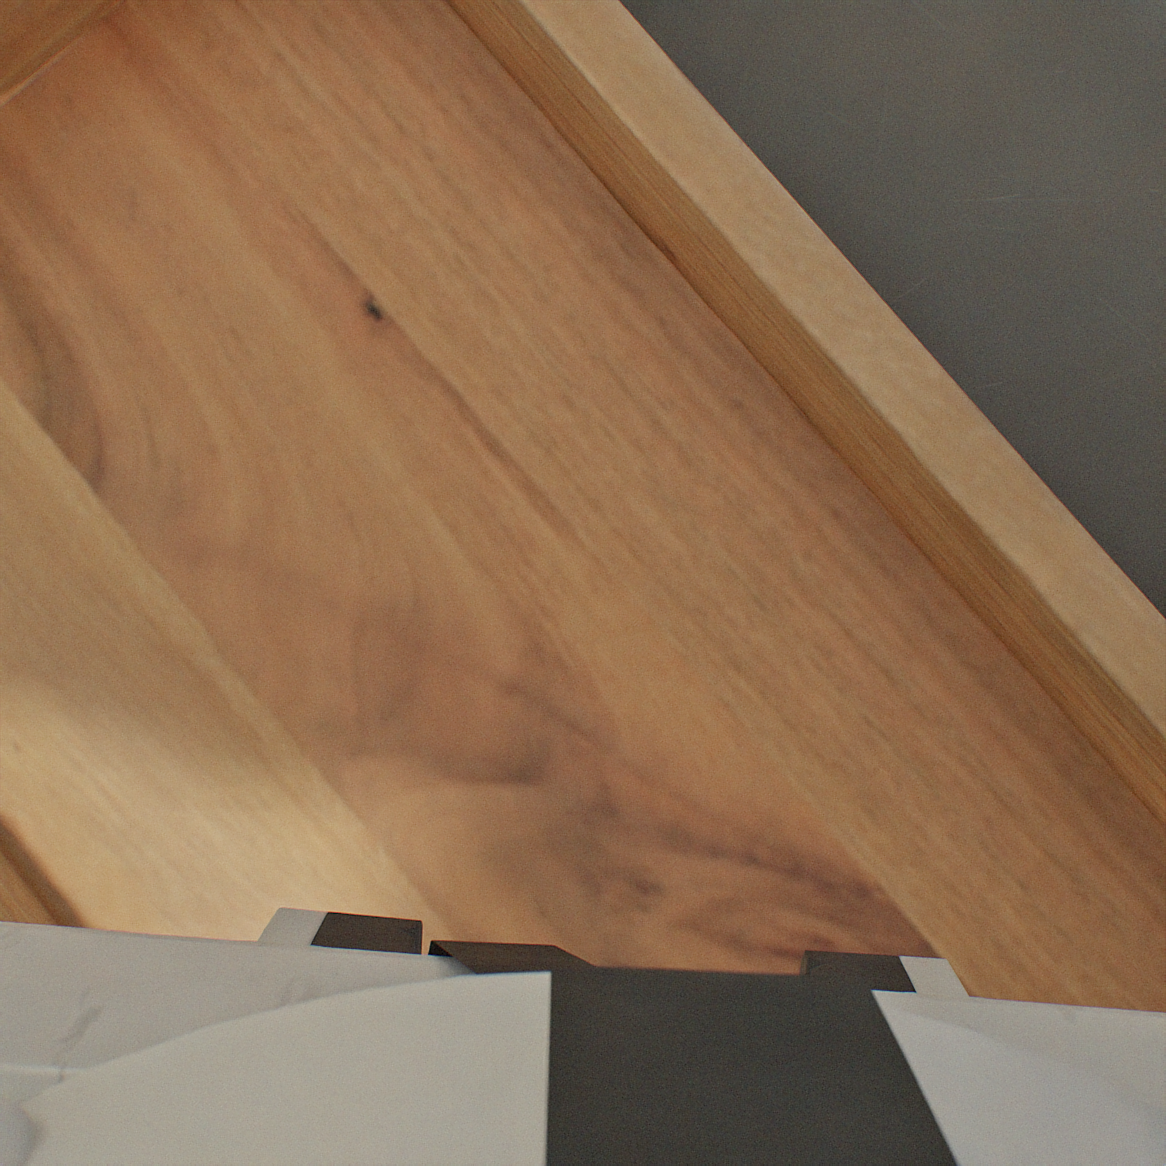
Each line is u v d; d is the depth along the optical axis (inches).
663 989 3.00
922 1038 2.97
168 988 6.42
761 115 13.70
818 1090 2.59
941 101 13.64
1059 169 13.54
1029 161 13.56
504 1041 2.78
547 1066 2.63
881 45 13.71
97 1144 2.69
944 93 13.64
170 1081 2.88
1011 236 13.51
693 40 13.78
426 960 6.90
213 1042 3.01
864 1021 2.88
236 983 6.52
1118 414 13.34
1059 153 13.55
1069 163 13.54
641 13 13.82
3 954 6.63
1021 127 13.59
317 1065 2.77
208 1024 6.13
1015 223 13.52
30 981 6.39
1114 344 13.39
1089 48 13.62
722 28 13.78
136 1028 6.05
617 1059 2.67
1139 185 13.50
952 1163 2.37
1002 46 13.66
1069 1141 2.70
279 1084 2.72
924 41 13.69
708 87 13.74
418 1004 2.98
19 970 6.49
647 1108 2.50
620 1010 2.88
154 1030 6.05
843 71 13.70
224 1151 2.51
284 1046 2.89
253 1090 2.72
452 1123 2.49
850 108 13.67
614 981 3.03
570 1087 2.56
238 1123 2.60
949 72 13.66
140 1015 6.16
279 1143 2.50
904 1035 2.96
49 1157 2.71
